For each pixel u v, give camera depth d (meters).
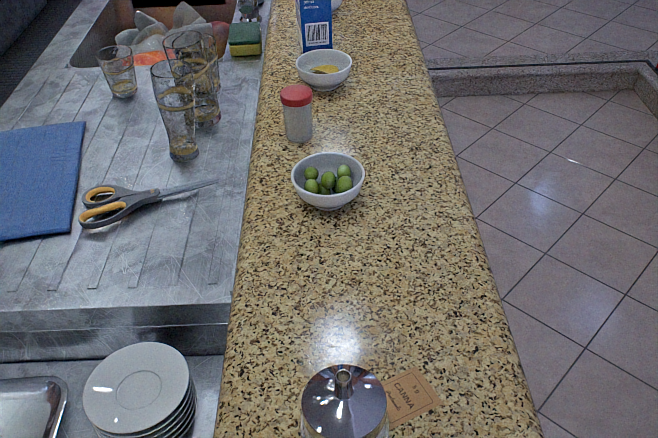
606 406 1.733
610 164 2.611
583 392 1.770
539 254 2.208
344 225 0.722
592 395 1.761
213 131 0.999
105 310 0.718
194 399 0.696
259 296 0.640
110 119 1.038
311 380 0.435
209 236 0.803
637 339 1.908
